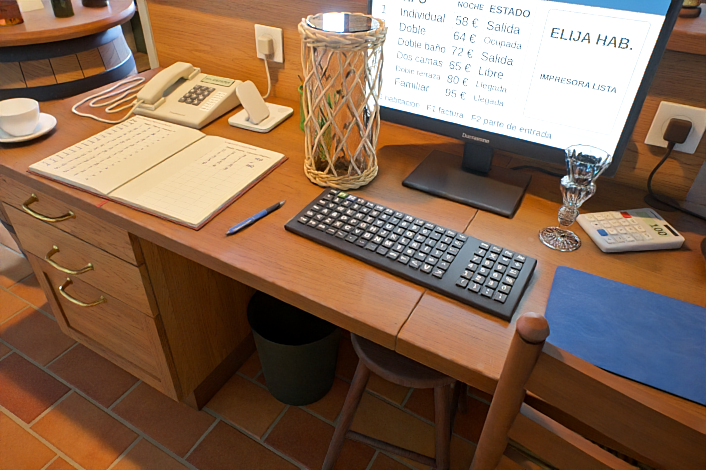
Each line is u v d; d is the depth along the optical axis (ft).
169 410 4.652
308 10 3.843
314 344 4.132
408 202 3.080
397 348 2.242
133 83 4.600
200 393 4.565
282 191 3.145
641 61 2.445
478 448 2.192
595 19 2.451
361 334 2.321
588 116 2.696
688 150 3.005
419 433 4.531
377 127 3.128
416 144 3.733
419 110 3.186
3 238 6.678
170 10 4.551
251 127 3.817
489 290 2.372
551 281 2.518
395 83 3.174
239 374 5.010
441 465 3.692
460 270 2.496
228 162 3.351
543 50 2.641
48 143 3.590
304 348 4.121
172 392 4.274
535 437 1.904
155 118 3.932
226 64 4.545
